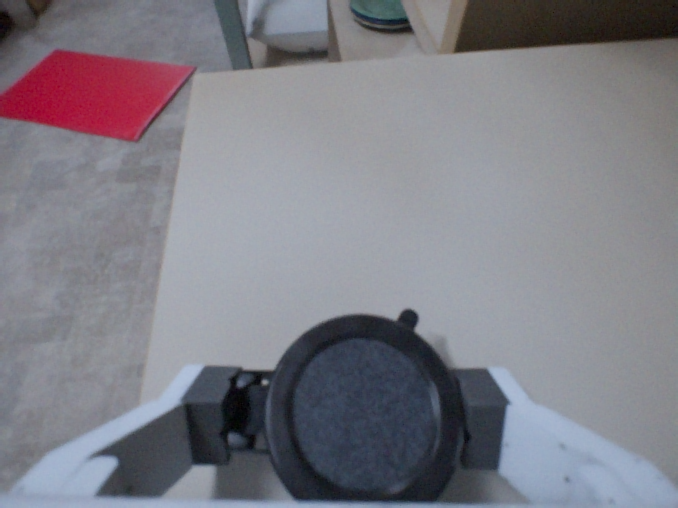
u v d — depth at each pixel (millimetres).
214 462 82
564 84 181
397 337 87
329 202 142
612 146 157
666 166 150
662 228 133
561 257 127
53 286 1127
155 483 74
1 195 1336
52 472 58
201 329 114
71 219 1269
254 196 144
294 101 176
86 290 1118
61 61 1802
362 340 88
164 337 113
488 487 91
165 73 1727
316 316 116
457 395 80
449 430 76
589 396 102
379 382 83
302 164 153
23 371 986
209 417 79
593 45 200
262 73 189
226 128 166
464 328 113
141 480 71
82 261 1175
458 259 127
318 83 184
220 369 90
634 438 96
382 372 84
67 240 1220
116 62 1791
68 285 1128
